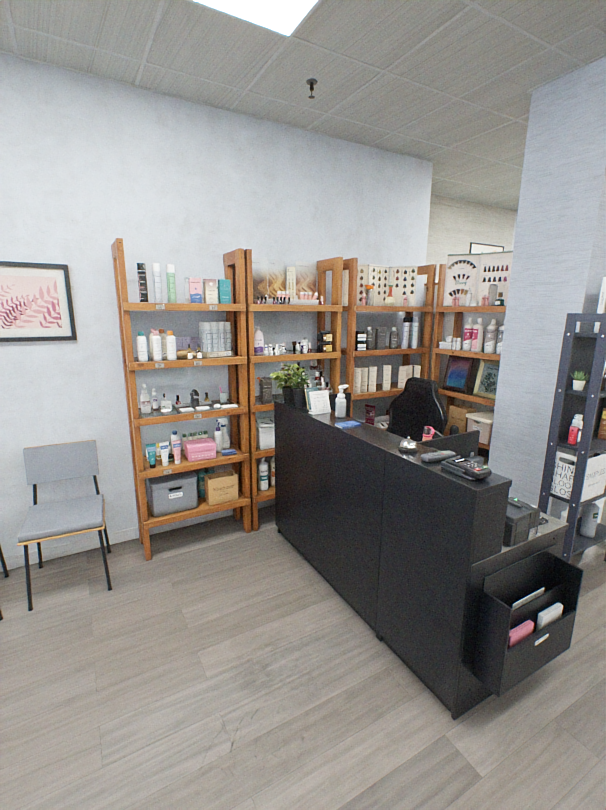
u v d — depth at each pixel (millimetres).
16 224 2360
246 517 3113
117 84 2459
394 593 1950
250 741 1634
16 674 1926
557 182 2445
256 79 2413
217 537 3089
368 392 3458
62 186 2428
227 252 2859
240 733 1664
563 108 2376
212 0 1790
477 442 2220
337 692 1845
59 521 2385
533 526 1725
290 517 2885
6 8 1862
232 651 2061
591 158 2280
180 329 2928
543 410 2666
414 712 1756
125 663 1988
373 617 2124
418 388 3215
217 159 2819
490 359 3138
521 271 2694
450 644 1666
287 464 2834
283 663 1993
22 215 2365
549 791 1473
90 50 2159
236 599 2430
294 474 2755
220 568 2720
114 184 2554
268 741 1634
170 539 3058
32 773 1518
